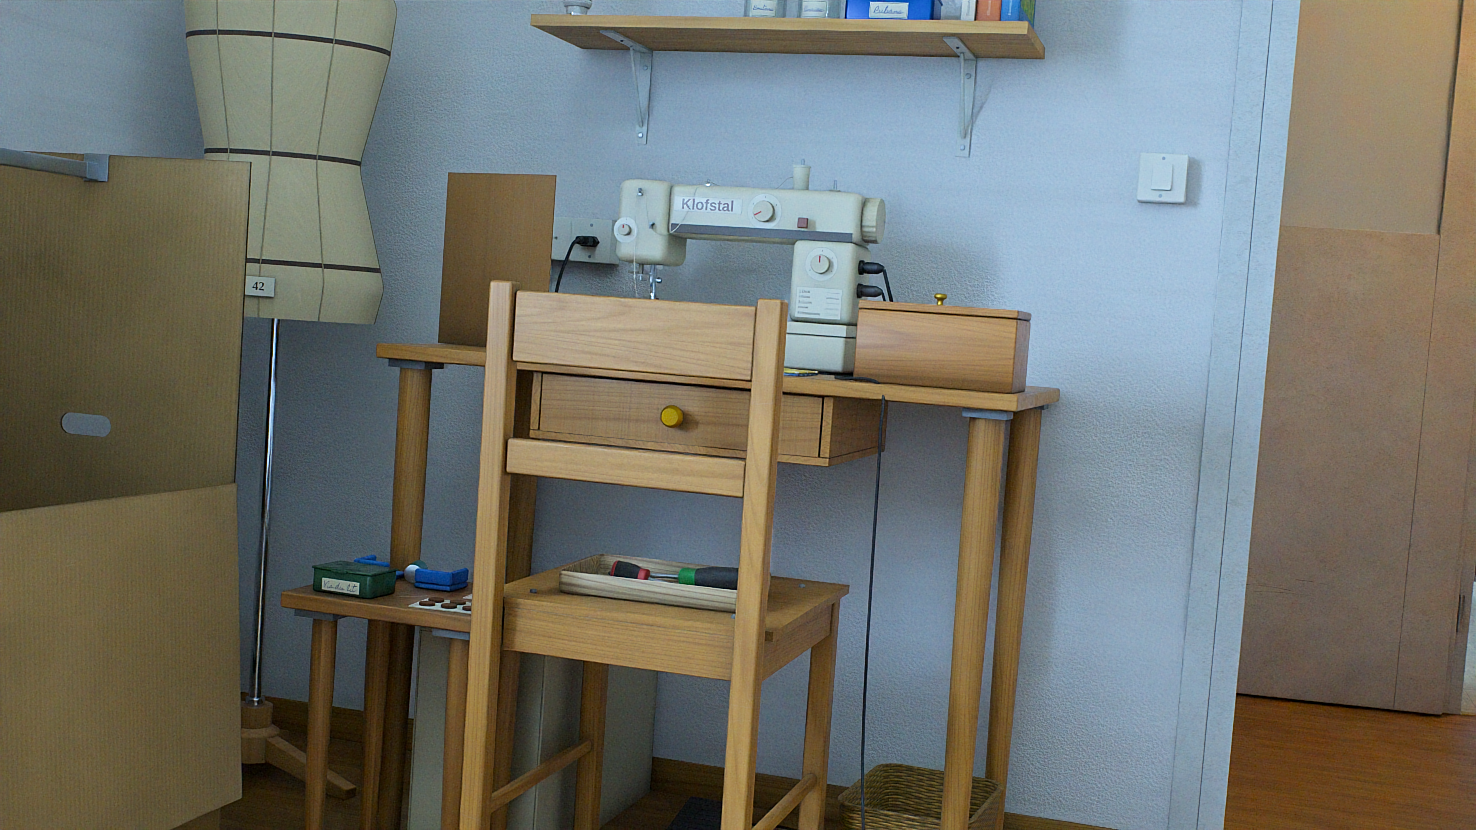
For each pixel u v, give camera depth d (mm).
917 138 2667
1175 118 2546
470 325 2566
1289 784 3195
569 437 2332
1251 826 2892
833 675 2333
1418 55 3849
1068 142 2596
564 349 2001
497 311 2017
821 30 2486
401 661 2448
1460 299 3842
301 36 2593
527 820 2369
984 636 2193
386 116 2952
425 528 2964
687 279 2795
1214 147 2530
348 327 2994
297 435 3035
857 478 2721
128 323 2255
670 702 2837
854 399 2333
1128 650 2601
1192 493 2562
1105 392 2595
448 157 2919
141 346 2250
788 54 2726
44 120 2551
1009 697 2590
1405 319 3866
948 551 2680
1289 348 3916
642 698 2758
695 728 2825
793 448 2234
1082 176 2591
